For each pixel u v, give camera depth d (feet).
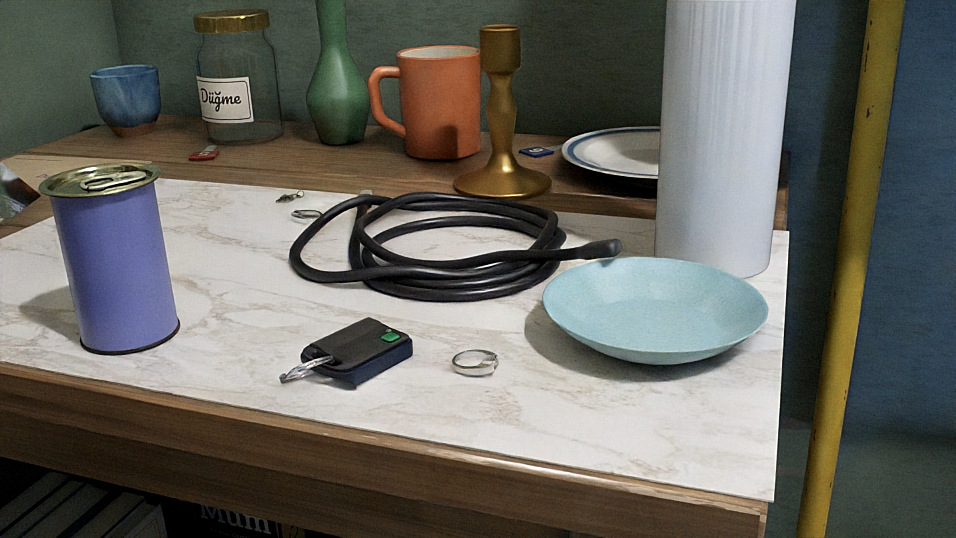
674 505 1.133
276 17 3.189
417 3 2.988
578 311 1.586
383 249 1.866
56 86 3.192
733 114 1.620
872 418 2.986
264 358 1.500
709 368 1.424
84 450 1.734
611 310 1.607
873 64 2.248
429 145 2.636
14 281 1.855
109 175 1.516
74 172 1.538
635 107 2.869
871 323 2.867
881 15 2.197
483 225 2.086
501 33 2.206
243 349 1.533
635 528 1.167
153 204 1.505
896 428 2.970
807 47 2.624
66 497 2.813
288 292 1.760
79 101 3.307
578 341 1.527
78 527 2.707
